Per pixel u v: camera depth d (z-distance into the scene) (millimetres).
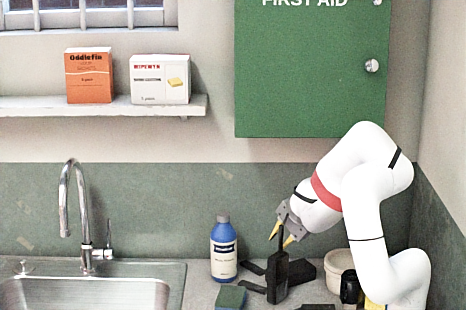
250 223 1850
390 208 1836
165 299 1771
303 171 1797
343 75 1550
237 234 1861
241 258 1888
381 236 1243
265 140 1766
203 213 1839
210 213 1839
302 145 1771
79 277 1775
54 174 1798
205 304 1666
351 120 1588
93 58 1598
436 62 1593
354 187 1248
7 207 1832
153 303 1792
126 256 1885
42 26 1729
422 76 1707
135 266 1836
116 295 1786
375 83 1557
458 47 1420
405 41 1675
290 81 1555
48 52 1681
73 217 1843
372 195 1240
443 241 1535
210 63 1694
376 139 1327
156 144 1769
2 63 1690
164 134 1759
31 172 1796
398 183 1293
